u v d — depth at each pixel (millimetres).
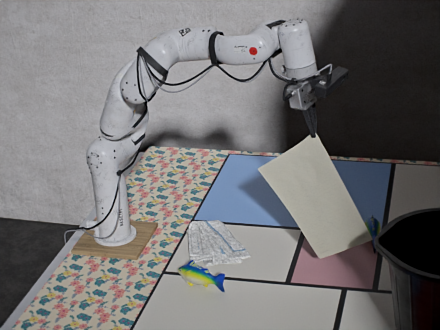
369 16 3470
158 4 3693
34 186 4255
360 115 3653
